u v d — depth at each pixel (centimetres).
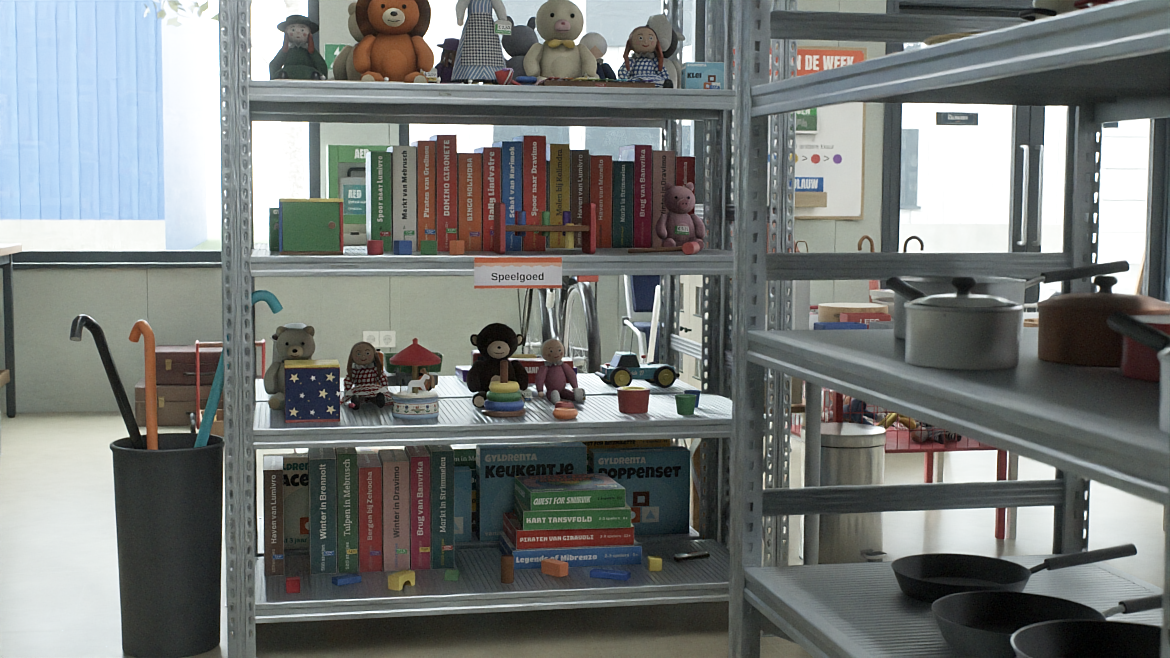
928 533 500.3
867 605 221.6
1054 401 157.7
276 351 412.3
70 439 682.4
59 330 765.5
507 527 405.1
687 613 401.8
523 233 374.1
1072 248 251.4
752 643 245.5
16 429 710.6
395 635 380.0
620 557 395.2
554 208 416.7
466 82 415.8
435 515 388.8
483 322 807.2
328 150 767.5
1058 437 145.2
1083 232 250.9
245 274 348.8
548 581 379.3
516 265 361.2
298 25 383.0
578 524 392.3
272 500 380.5
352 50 408.5
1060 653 184.6
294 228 358.9
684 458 431.4
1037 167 875.5
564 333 655.5
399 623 390.8
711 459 425.5
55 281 763.2
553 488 394.3
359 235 430.7
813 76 209.4
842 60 832.4
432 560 389.7
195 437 378.6
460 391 424.4
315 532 383.2
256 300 354.0
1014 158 872.0
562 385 406.9
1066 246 254.9
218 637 369.7
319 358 792.0
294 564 394.4
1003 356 187.0
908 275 247.1
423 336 801.6
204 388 725.1
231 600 354.3
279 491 380.6
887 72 185.0
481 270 359.7
